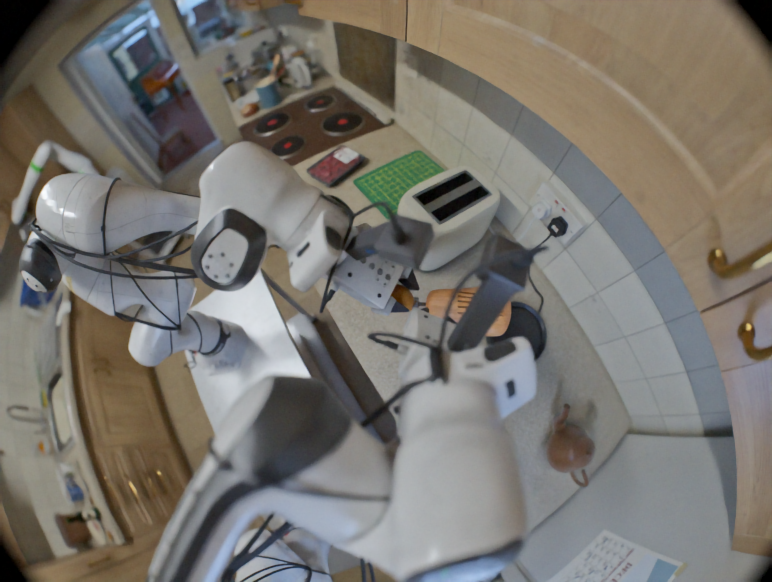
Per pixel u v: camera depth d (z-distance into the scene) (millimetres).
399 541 102
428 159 878
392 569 98
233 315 820
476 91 536
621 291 495
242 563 135
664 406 444
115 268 334
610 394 620
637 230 382
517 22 131
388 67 733
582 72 122
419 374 218
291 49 1075
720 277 84
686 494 213
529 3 103
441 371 201
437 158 887
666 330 395
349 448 147
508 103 485
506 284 217
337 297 717
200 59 1225
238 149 218
